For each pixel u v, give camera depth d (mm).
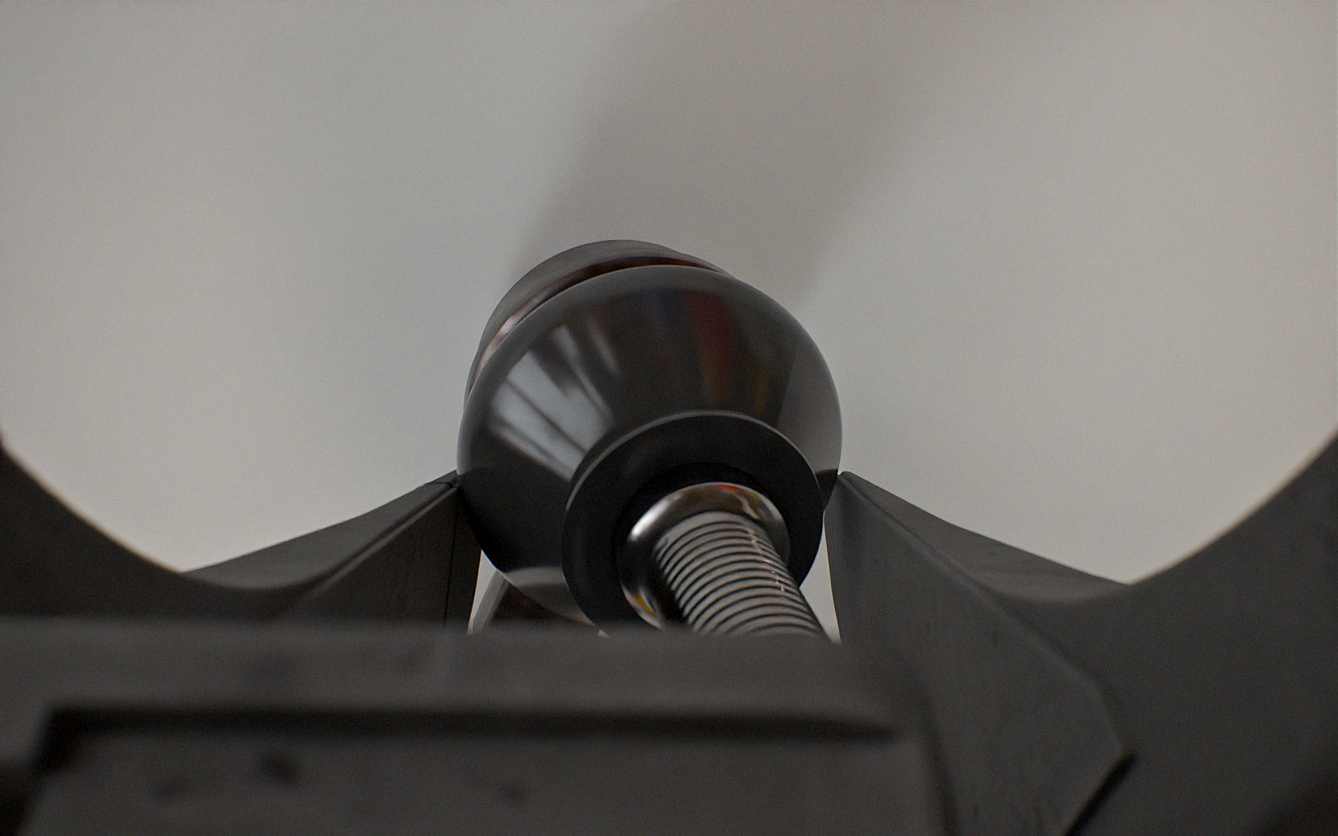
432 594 130
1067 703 75
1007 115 176
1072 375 199
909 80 170
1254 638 54
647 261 148
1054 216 185
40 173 148
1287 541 51
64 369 159
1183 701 61
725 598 105
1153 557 220
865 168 174
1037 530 211
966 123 175
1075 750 74
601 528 124
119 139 149
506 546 140
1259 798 54
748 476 126
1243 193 191
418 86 155
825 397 143
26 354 157
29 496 52
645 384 128
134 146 150
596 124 162
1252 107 185
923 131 174
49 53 143
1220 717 58
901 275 183
